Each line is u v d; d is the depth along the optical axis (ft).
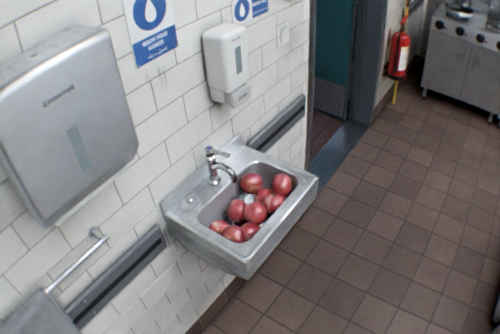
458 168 8.420
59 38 2.031
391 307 5.895
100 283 3.261
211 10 3.310
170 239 4.131
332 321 5.810
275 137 5.222
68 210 2.400
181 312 4.945
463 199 7.643
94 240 3.125
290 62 4.942
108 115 2.306
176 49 3.153
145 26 2.750
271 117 5.069
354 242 7.028
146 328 4.329
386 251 6.804
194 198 3.943
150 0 2.674
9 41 1.842
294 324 5.820
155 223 3.805
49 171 2.046
